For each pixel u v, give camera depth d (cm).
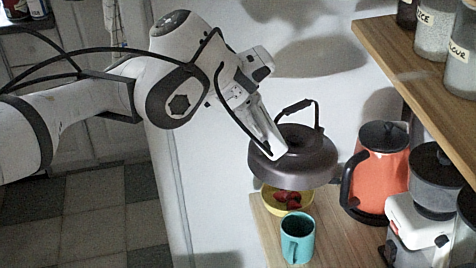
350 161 123.9
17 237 261.0
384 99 145.6
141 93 82.3
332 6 125.9
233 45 126.8
